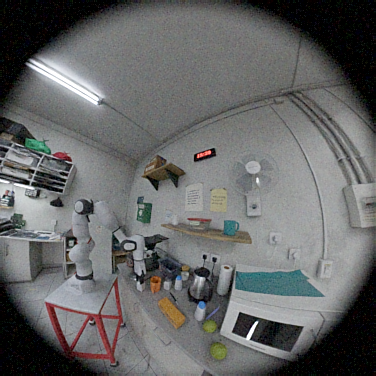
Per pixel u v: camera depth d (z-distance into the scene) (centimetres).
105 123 98.6
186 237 79.4
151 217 122.4
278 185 43.1
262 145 54.0
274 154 47.1
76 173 107.1
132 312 32.8
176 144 130.8
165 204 109.6
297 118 32.5
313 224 23.1
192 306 28.8
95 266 80.7
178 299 33.7
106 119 91.8
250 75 35.9
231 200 63.4
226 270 41.3
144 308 24.2
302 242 25.1
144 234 124.9
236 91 56.5
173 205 100.5
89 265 31.4
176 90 65.8
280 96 40.3
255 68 28.2
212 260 55.5
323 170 21.7
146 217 117.2
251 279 26.1
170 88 63.4
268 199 46.2
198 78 51.2
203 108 86.9
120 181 189.7
